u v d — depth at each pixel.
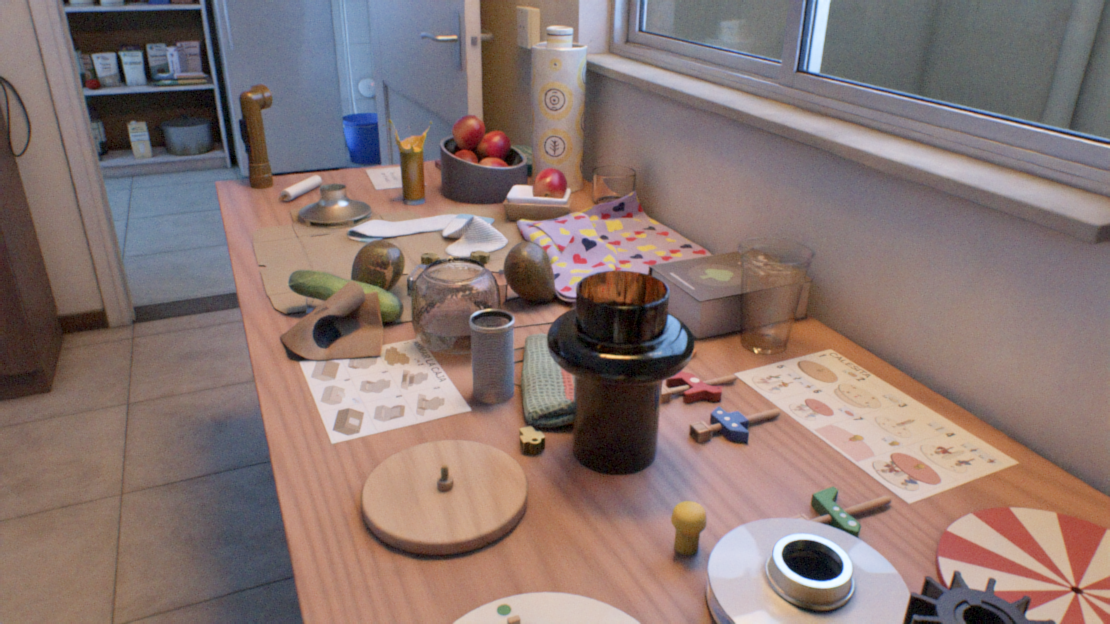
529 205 1.501
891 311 1.045
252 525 1.878
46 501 1.947
